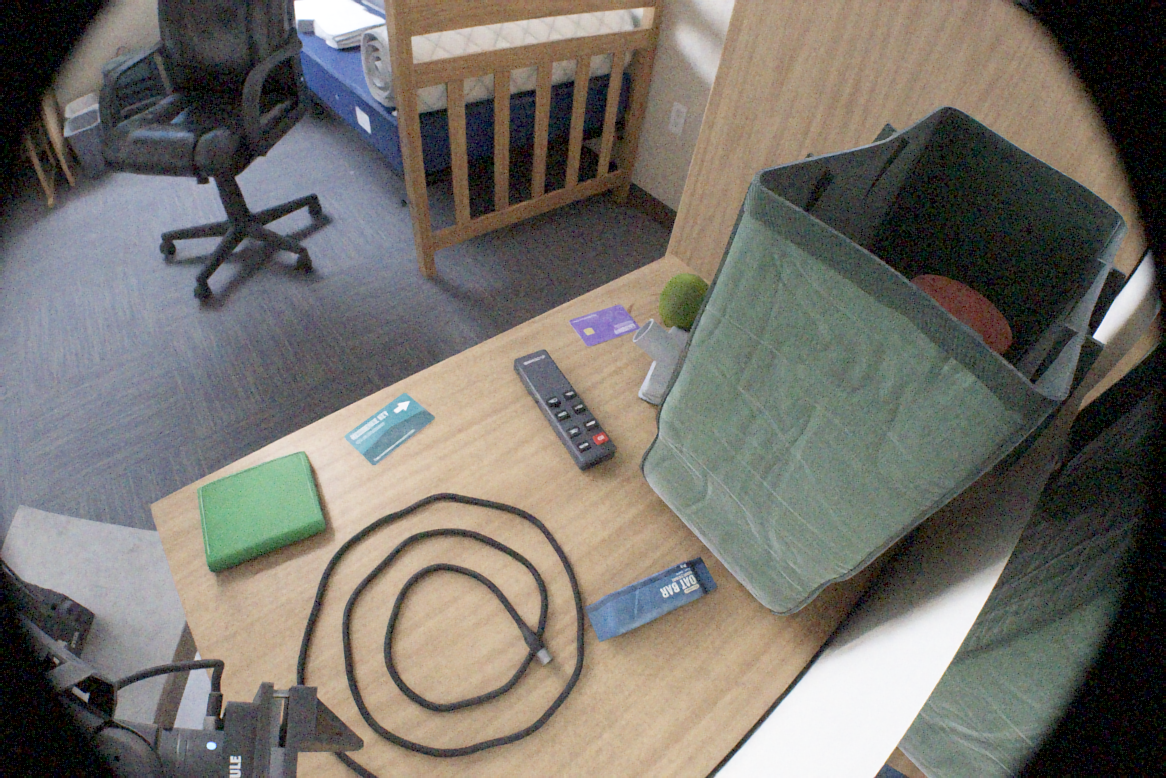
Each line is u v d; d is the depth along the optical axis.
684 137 1.935
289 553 0.469
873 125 0.609
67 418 1.361
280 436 1.406
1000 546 0.293
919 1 0.499
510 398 0.609
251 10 1.458
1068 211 0.377
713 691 0.427
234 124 1.428
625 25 1.798
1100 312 0.323
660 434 0.463
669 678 0.432
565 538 0.506
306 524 0.471
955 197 0.454
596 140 2.318
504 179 1.810
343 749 0.311
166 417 1.404
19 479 1.215
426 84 1.398
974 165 0.427
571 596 0.470
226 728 0.261
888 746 0.209
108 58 2.229
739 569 0.452
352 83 1.702
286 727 0.283
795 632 0.464
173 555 0.453
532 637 0.433
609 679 0.428
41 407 1.371
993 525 0.336
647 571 0.492
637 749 0.395
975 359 0.223
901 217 0.507
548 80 1.648
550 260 2.011
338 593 0.451
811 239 0.265
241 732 0.264
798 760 0.283
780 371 0.323
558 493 0.536
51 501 1.196
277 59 1.443
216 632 0.416
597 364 0.656
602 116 1.974
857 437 0.295
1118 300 0.451
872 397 0.277
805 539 0.364
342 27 1.914
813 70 0.635
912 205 0.493
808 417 0.320
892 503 0.291
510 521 0.512
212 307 1.696
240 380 1.514
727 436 0.390
